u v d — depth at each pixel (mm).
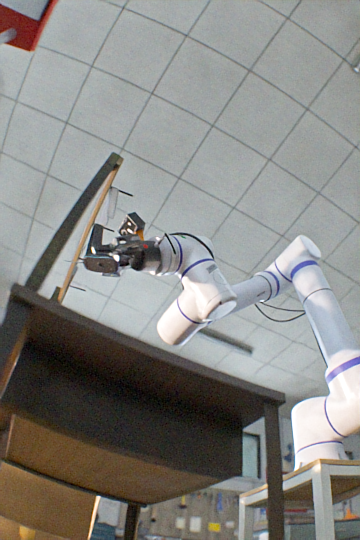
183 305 882
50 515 769
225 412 550
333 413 896
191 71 2554
